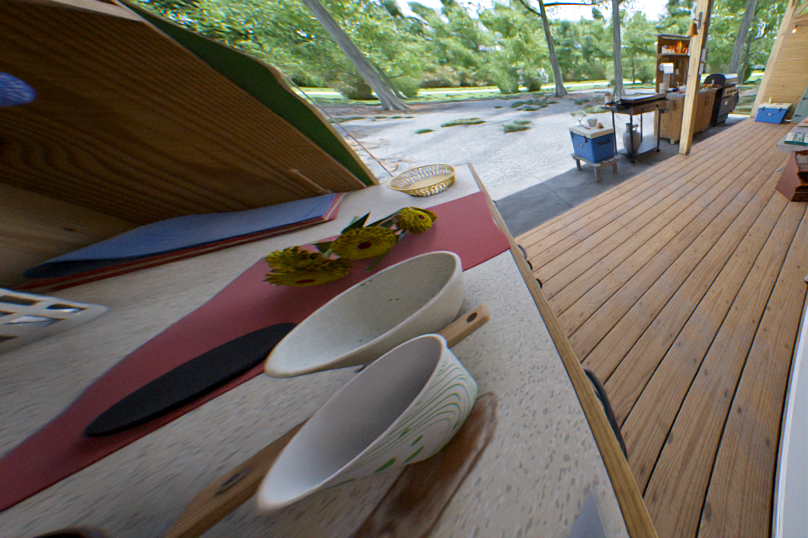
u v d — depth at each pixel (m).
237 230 0.558
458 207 0.628
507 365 0.277
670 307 1.167
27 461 0.289
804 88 4.359
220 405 0.293
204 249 0.528
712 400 0.850
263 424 0.270
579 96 13.393
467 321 0.282
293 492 0.165
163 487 0.252
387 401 0.219
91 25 0.533
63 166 0.565
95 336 0.392
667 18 49.367
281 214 0.611
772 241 1.564
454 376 0.219
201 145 0.611
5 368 0.373
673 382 0.897
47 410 0.323
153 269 0.500
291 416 0.271
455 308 0.322
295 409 0.275
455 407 0.223
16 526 0.256
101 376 0.342
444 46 44.679
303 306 0.385
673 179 2.534
